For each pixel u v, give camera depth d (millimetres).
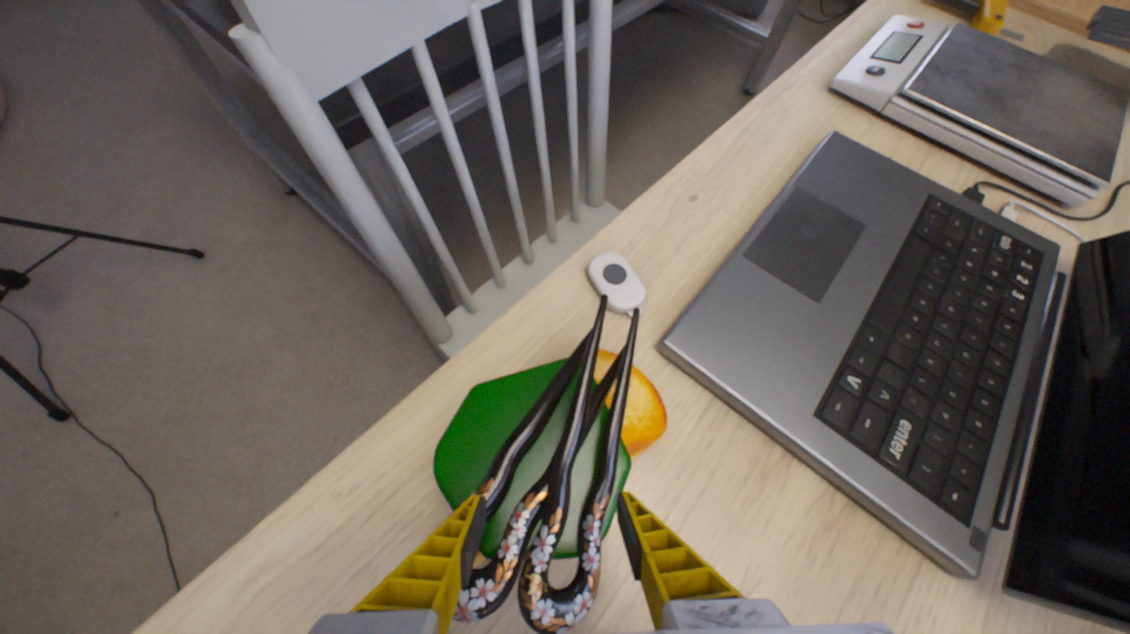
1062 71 444
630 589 215
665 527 123
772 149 398
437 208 1280
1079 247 329
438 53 486
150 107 1410
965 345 285
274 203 1245
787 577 223
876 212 344
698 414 264
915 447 247
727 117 1609
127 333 1015
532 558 160
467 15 363
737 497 241
